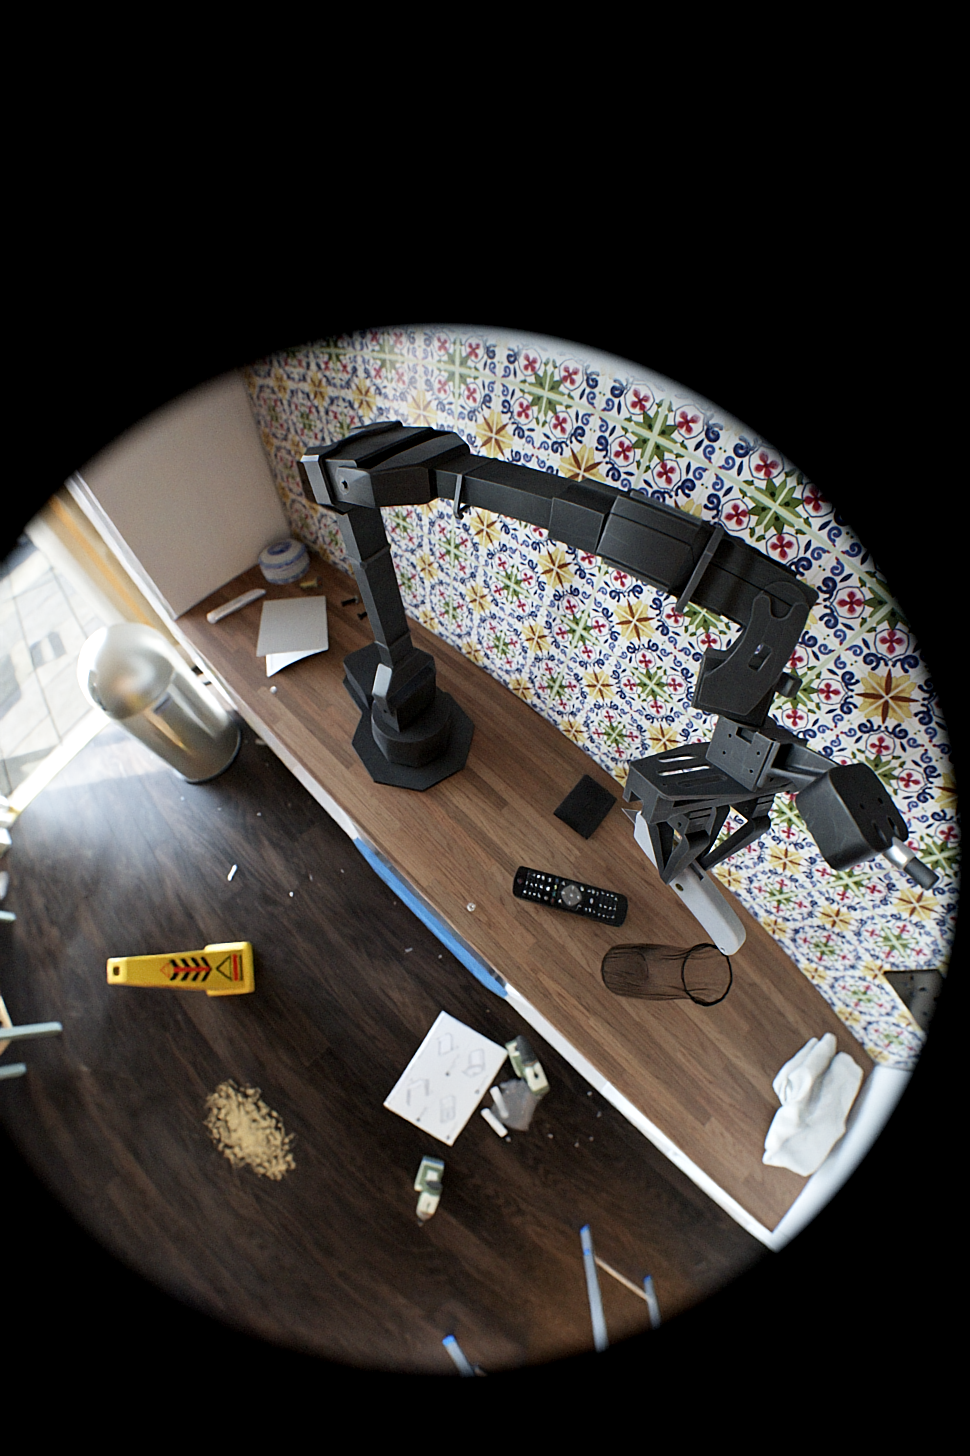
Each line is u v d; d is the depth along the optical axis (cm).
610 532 15.7
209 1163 119.2
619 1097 108.7
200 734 141.6
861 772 13.9
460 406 31.2
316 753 64.5
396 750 58.5
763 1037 50.4
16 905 147.3
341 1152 122.5
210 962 118.2
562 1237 111.7
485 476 19.4
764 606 14.3
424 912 100.4
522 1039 114.3
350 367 33.6
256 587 77.8
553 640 51.2
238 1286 103.5
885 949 36.0
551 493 18.1
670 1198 114.2
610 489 17.7
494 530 43.3
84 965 140.2
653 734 49.4
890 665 20.6
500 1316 101.7
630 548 15.6
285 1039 134.2
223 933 145.4
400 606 40.8
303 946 144.2
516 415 28.6
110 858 154.3
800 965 52.7
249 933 145.5
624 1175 118.2
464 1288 106.0
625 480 27.5
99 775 166.9
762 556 14.1
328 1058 132.5
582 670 51.3
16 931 143.6
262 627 68.8
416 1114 126.9
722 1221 109.2
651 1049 50.8
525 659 58.8
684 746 24.0
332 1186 118.5
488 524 43.1
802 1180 42.7
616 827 60.5
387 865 134.2
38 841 157.0
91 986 137.7
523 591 48.2
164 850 155.3
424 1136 124.5
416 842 59.9
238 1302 101.1
